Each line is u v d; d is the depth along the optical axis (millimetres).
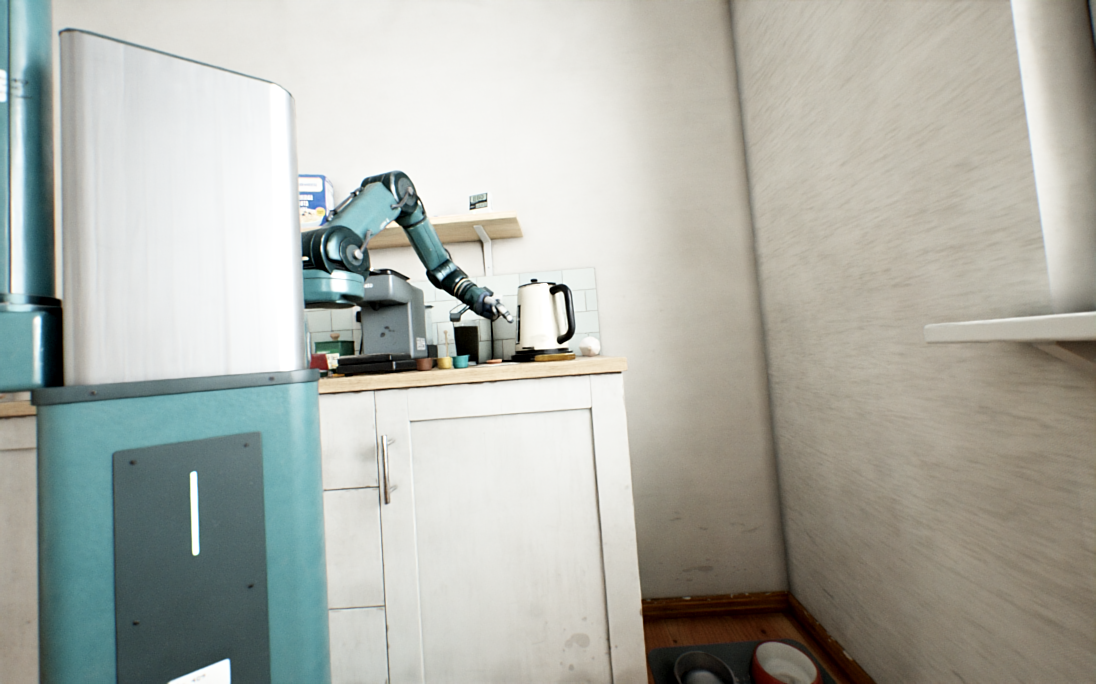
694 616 1193
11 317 352
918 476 722
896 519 779
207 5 1345
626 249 1265
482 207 1134
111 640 341
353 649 755
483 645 756
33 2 394
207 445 386
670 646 1086
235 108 433
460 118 1301
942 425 669
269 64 1329
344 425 776
